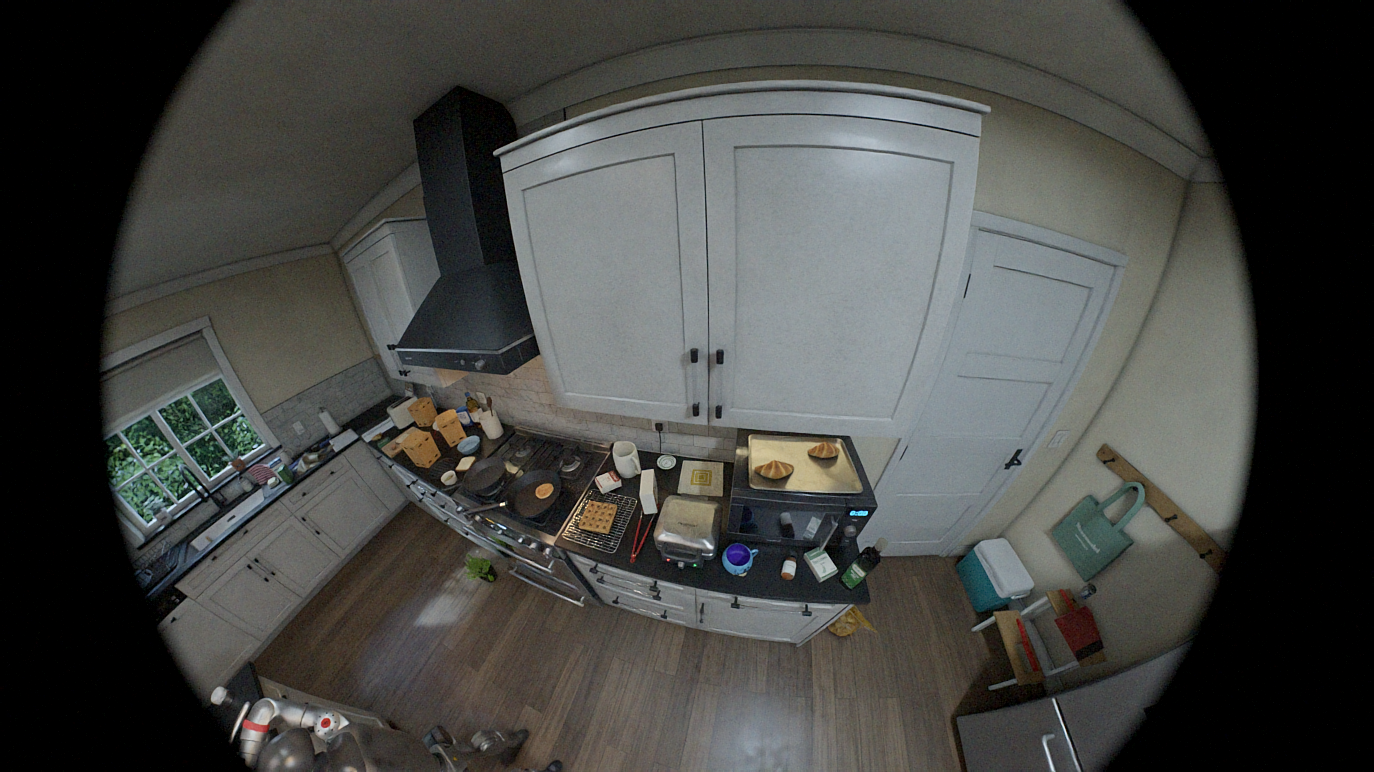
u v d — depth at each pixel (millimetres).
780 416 709
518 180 567
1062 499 727
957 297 685
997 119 394
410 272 882
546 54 494
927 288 466
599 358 777
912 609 1073
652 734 748
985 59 299
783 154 433
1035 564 775
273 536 742
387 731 227
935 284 452
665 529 861
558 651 1089
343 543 1228
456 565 1481
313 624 749
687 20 433
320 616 818
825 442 890
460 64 422
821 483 783
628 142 480
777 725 740
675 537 834
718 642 1150
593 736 724
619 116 455
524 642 1106
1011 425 820
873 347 563
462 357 727
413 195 1016
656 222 561
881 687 773
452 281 820
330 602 932
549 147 513
